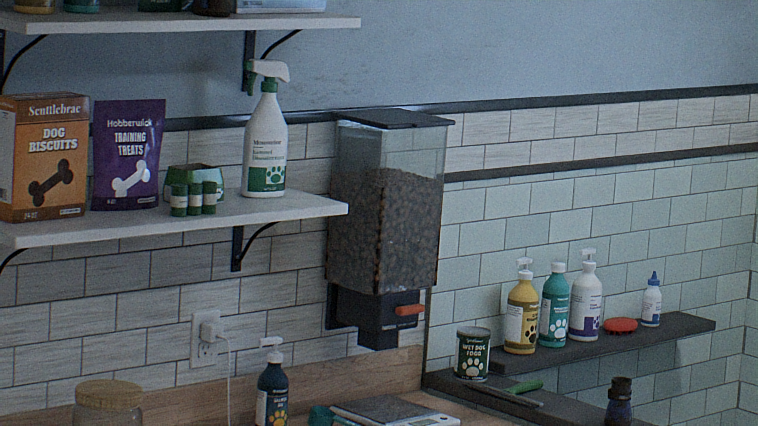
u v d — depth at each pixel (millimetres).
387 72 4222
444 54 4347
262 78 3960
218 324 3899
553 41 4615
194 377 3911
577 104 4696
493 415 4237
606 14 4748
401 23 4237
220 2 3610
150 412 3809
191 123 3826
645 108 4904
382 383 4290
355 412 4082
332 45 4094
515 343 4499
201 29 3550
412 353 4350
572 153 4714
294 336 4105
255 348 4029
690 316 5023
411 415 4098
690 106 5041
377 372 4274
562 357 4555
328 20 3781
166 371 3855
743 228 5261
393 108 4218
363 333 4134
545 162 4644
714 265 5182
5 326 3554
